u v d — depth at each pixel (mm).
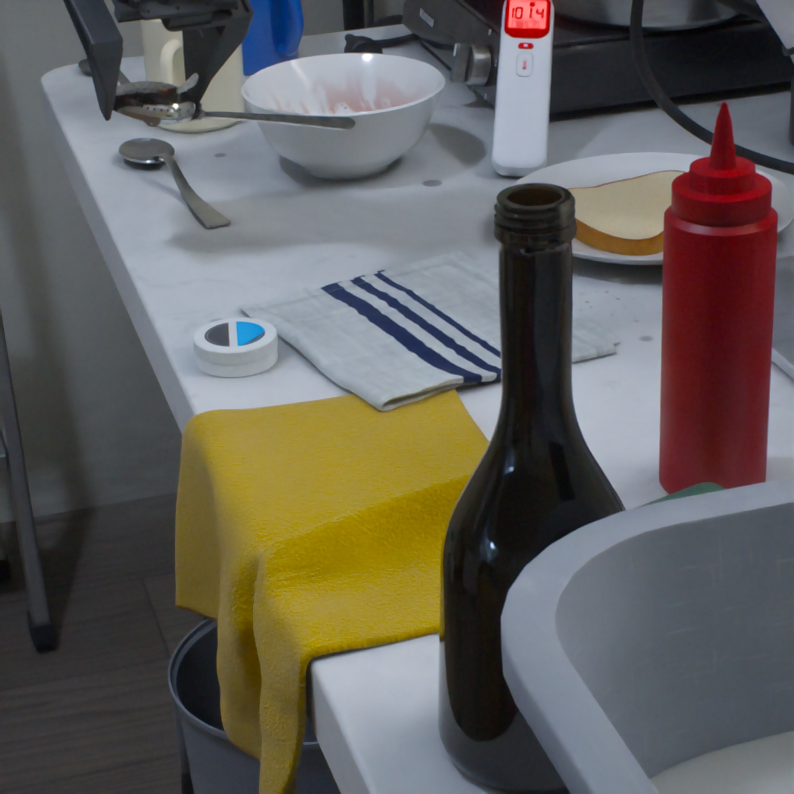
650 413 1128
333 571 979
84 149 1570
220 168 1518
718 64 1594
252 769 1672
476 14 1639
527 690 636
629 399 1144
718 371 992
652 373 1173
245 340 1195
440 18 1710
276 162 1525
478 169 1493
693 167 972
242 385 1181
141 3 1248
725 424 1005
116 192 1481
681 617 734
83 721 2144
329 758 912
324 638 925
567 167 1438
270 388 1176
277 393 1169
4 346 2170
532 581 692
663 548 724
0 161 2336
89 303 2442
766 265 975
